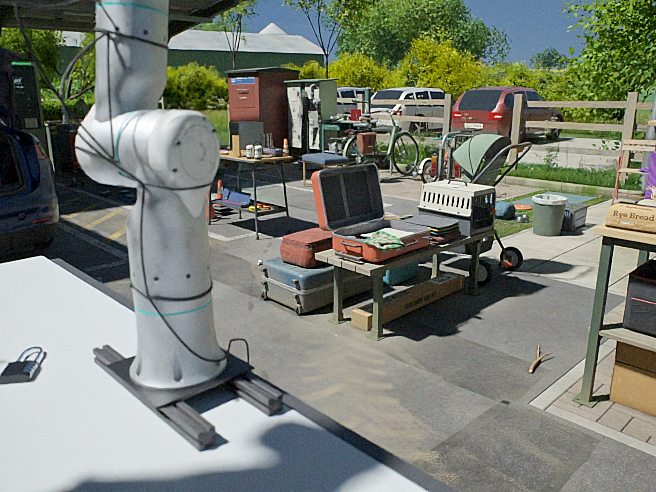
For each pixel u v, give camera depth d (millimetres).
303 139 9778
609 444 2174
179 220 809
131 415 851
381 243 2925
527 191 7767
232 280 4112
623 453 2118
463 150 3967
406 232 3332
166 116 776
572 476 1994
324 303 3546
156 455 756
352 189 3441
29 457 751
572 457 2098
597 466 2046
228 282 4067
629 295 2338
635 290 2315
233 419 840
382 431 2271
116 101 810
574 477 1988
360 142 8240
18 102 8917
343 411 2416
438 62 22734
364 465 735
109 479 708
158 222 799
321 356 2922
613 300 3684
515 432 2258
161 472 722
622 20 8940
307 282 3405
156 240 807
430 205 3747
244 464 738
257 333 3204
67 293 1372
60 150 9680
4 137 4277
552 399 2500
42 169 4299
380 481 704
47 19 9496
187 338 859
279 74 10881
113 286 3991
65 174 9582
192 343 865
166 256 815
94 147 734
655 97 6965
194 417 794
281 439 791
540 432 2256
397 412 2406
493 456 2109
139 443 782
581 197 7270
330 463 739
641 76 9073
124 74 797
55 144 9359
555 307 3570
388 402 2485
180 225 812
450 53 22531
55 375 972
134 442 784
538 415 2375
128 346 1084
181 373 866
